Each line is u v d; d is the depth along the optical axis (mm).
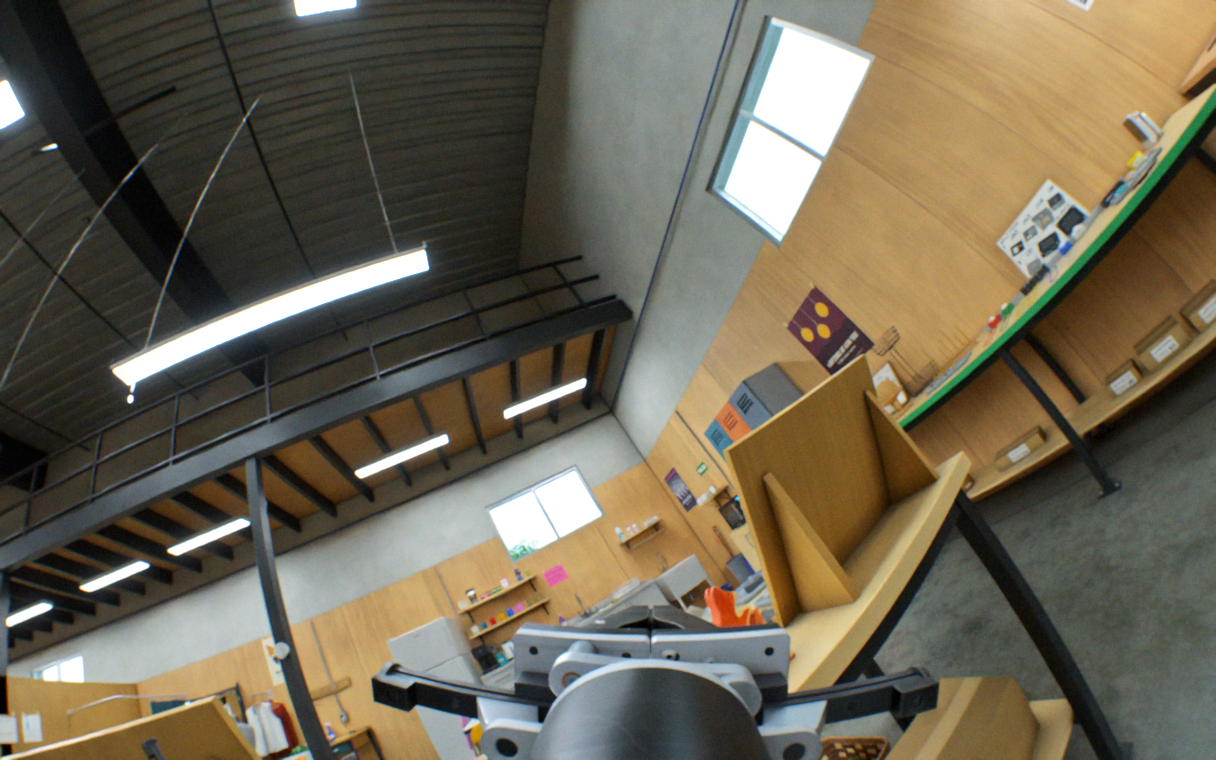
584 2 3141
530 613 4346
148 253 2561
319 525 4393
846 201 2056
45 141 1270
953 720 442
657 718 54
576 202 4947
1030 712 375
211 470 2622
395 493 4921
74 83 1155
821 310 2536
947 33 1106
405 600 4119
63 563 1859
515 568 4654
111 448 3890
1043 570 889
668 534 5268
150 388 4295
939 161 1473
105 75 1388
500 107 4630
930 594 1454
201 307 3524
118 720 1730
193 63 1971
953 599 1260
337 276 1050
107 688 1831
